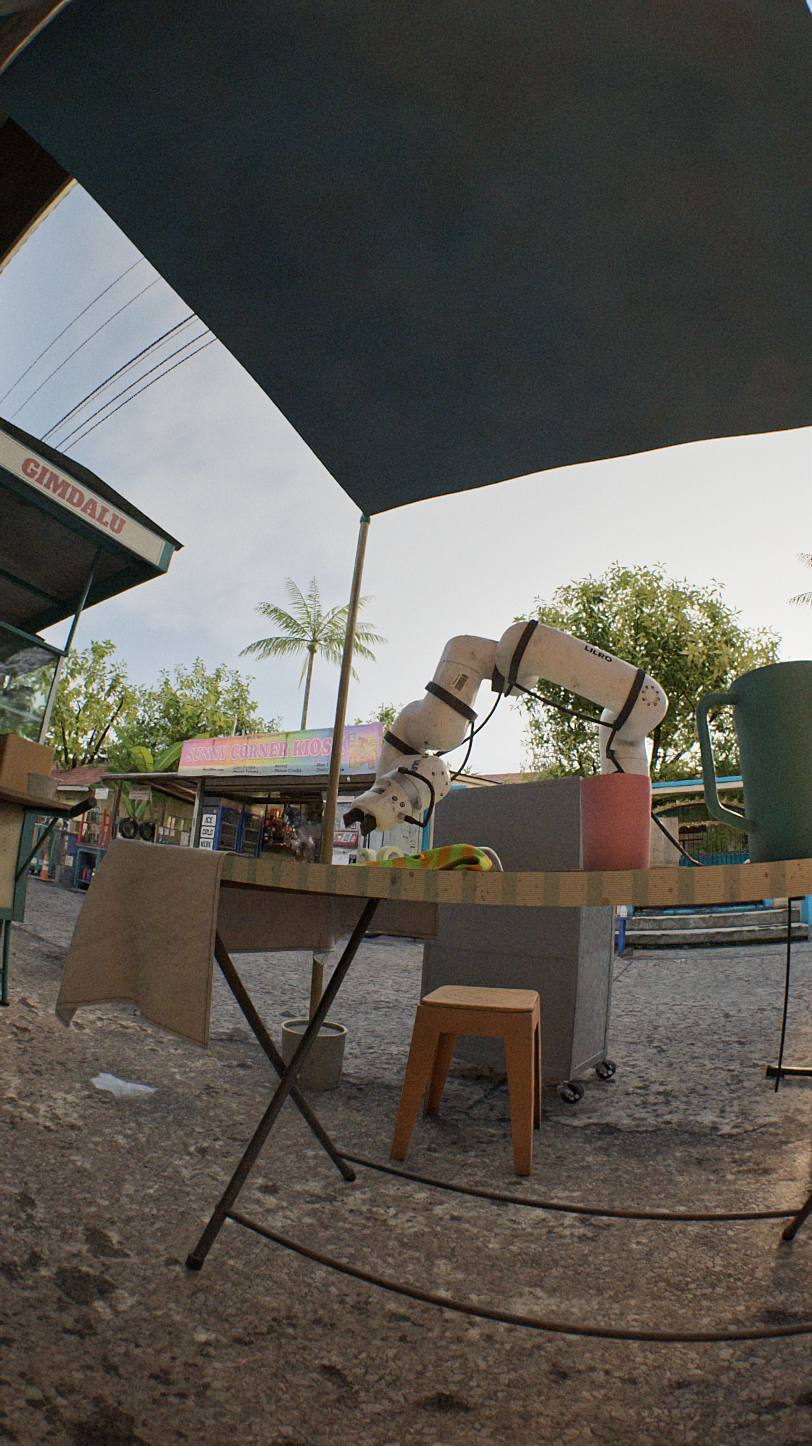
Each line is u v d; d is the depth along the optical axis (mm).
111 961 687
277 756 9892
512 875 477
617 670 775
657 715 768
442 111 748
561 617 11445
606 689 770
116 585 2488
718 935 5775
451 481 2001
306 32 546
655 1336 291
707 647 9489
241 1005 780
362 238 1106
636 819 498
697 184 809
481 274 1171
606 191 897
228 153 862
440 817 2094
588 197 920
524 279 1167
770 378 1310
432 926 1118
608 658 786
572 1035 1494
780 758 446
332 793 1878
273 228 1078
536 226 1012
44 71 485
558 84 649
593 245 1043
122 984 685
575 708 10802
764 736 465
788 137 613
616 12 430
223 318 1405
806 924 5297
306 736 9700
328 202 1004
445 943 1900
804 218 809
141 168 876
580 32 505
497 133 787
